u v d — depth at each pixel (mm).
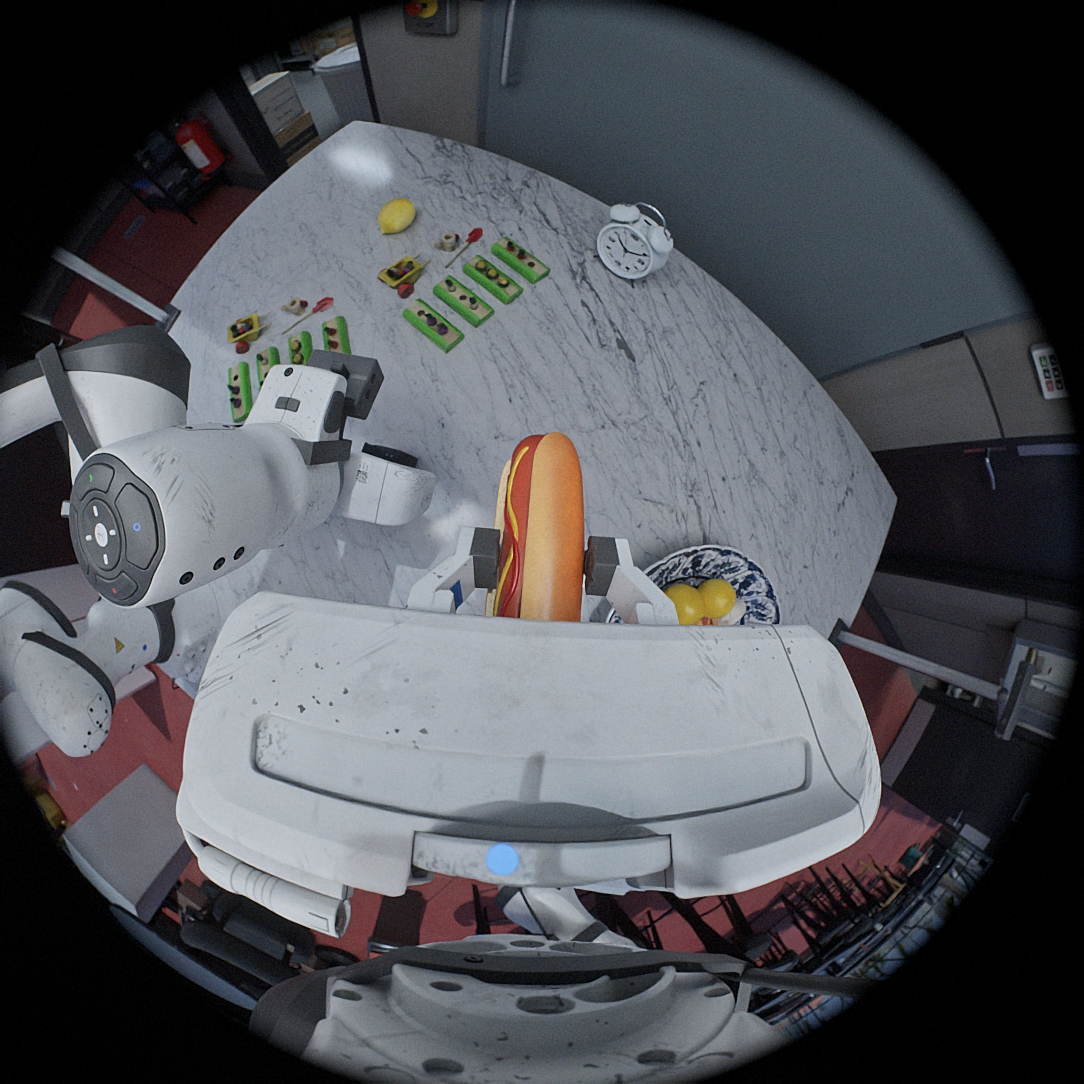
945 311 256
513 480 153
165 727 1173
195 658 459
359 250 455
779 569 593
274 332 453
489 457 516
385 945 956
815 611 616
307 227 433
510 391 511
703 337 538
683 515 559
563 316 509
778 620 519
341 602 97
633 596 122
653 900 1624
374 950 920
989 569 613
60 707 126
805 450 581
